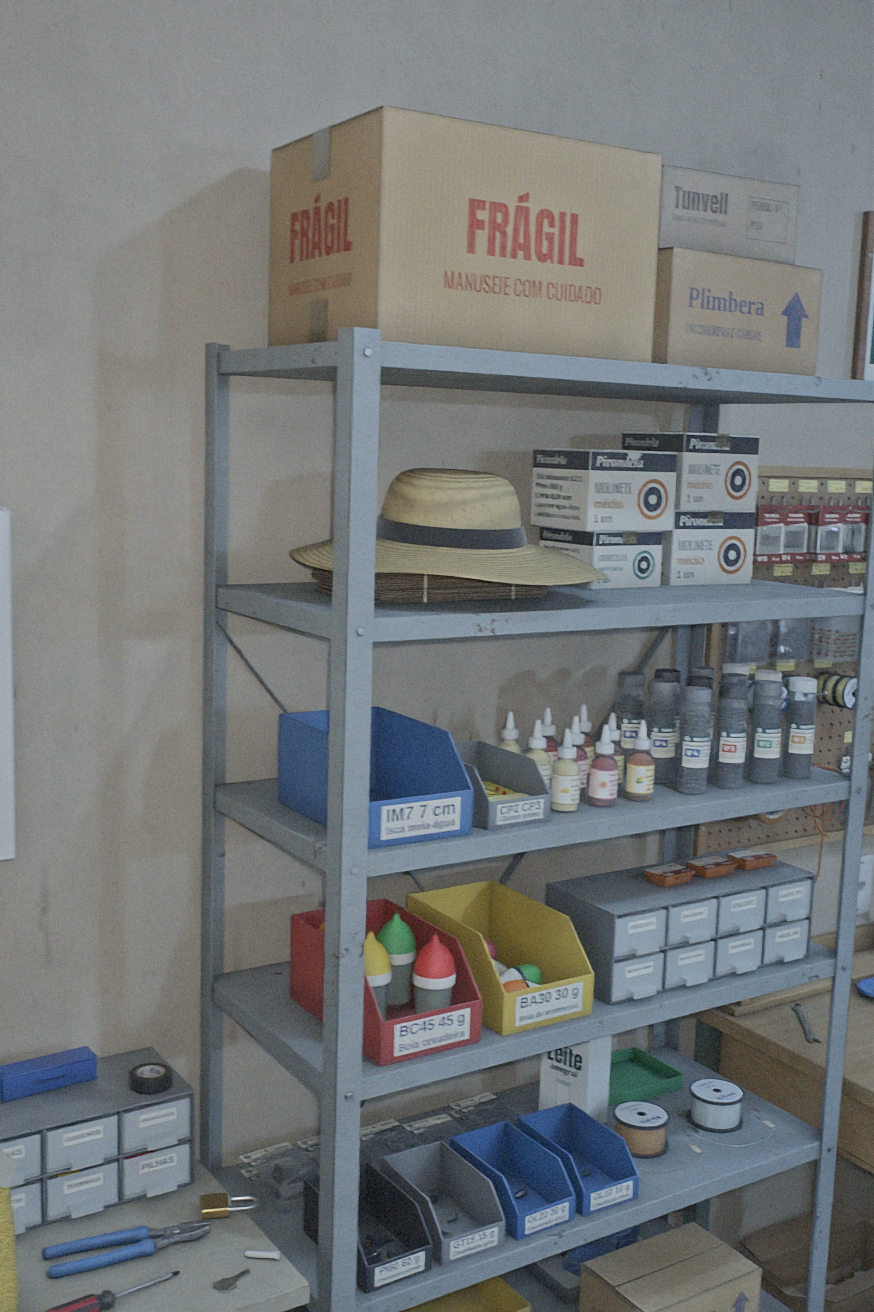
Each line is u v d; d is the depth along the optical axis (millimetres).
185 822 1929
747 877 2073
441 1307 2243
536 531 2190
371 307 1588
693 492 2070
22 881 1813
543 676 2240
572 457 1984
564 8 2075
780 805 1996
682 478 2053
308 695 2007
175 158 1784
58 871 1838
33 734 1792
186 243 1808
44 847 1823
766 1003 2471
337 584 1564
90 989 1888
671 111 2215
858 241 2491
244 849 1987
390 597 1721
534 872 2291
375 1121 2186
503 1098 2269
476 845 1703
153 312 1798
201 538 1880
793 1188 2785
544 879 2305
